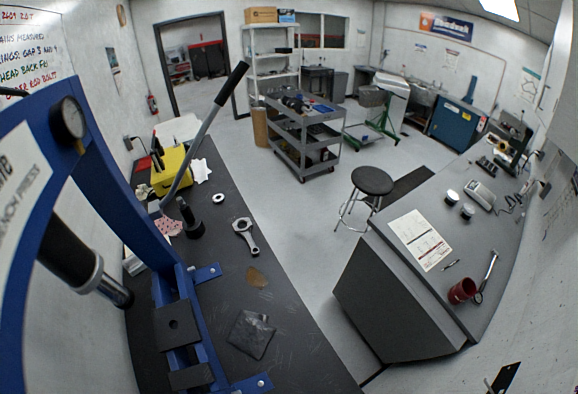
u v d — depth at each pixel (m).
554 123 0.193
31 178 0.101
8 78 0.152
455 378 0.318
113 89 1.118
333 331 1.233
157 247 0.478
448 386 0.309
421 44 2.873
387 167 2.593
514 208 0.790
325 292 1.464
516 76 1.429
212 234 0.835
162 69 2.635
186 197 1.010
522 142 0.878
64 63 0.449
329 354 0.483
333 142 2.143
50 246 0.126
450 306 0.516
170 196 0.489
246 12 2.469
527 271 0.383
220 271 0.703
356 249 0.890
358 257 0.894
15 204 0.075
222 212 0.925
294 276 1.583
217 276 0.689
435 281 0.602
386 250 0.765
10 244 0.061
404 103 2.924
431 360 0.576
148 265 0.500
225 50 2.949
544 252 0.319
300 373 0.447
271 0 2.605
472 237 0.710
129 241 0.420
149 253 0.476
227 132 3.523
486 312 0.446
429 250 0.704
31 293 0.196
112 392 0.259
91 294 0.430
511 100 1.716
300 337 0.531
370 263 0.817
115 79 1.161
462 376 0.297
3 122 0.059
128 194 0.368
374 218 0.856
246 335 0.518
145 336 0.506
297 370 0.455
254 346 0.492
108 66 1.024
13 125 0.074
